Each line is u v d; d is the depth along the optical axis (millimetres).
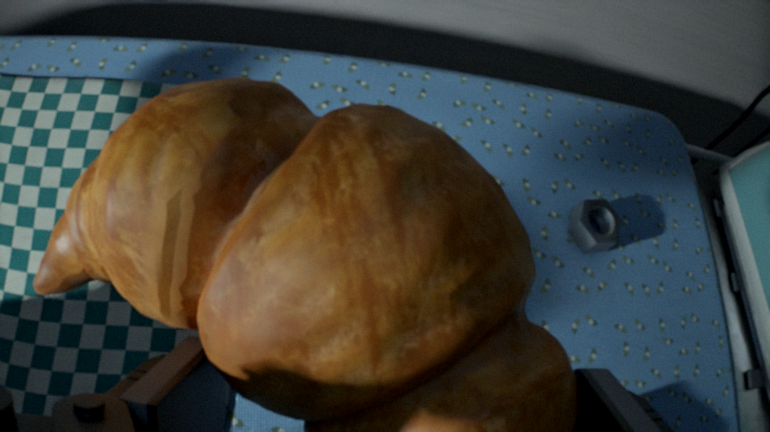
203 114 99
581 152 393
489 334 95
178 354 103
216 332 93
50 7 529
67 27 563
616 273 359
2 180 281
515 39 631
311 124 108
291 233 88
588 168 389
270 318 87
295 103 115
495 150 374
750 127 786
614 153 402
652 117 432
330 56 375
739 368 369
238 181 97
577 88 715
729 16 566
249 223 92
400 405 92
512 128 385
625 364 333
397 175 88
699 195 416
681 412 329
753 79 673
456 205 89
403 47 644
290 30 610
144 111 103
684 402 333
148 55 339
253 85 108
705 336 358
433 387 93
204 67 345
